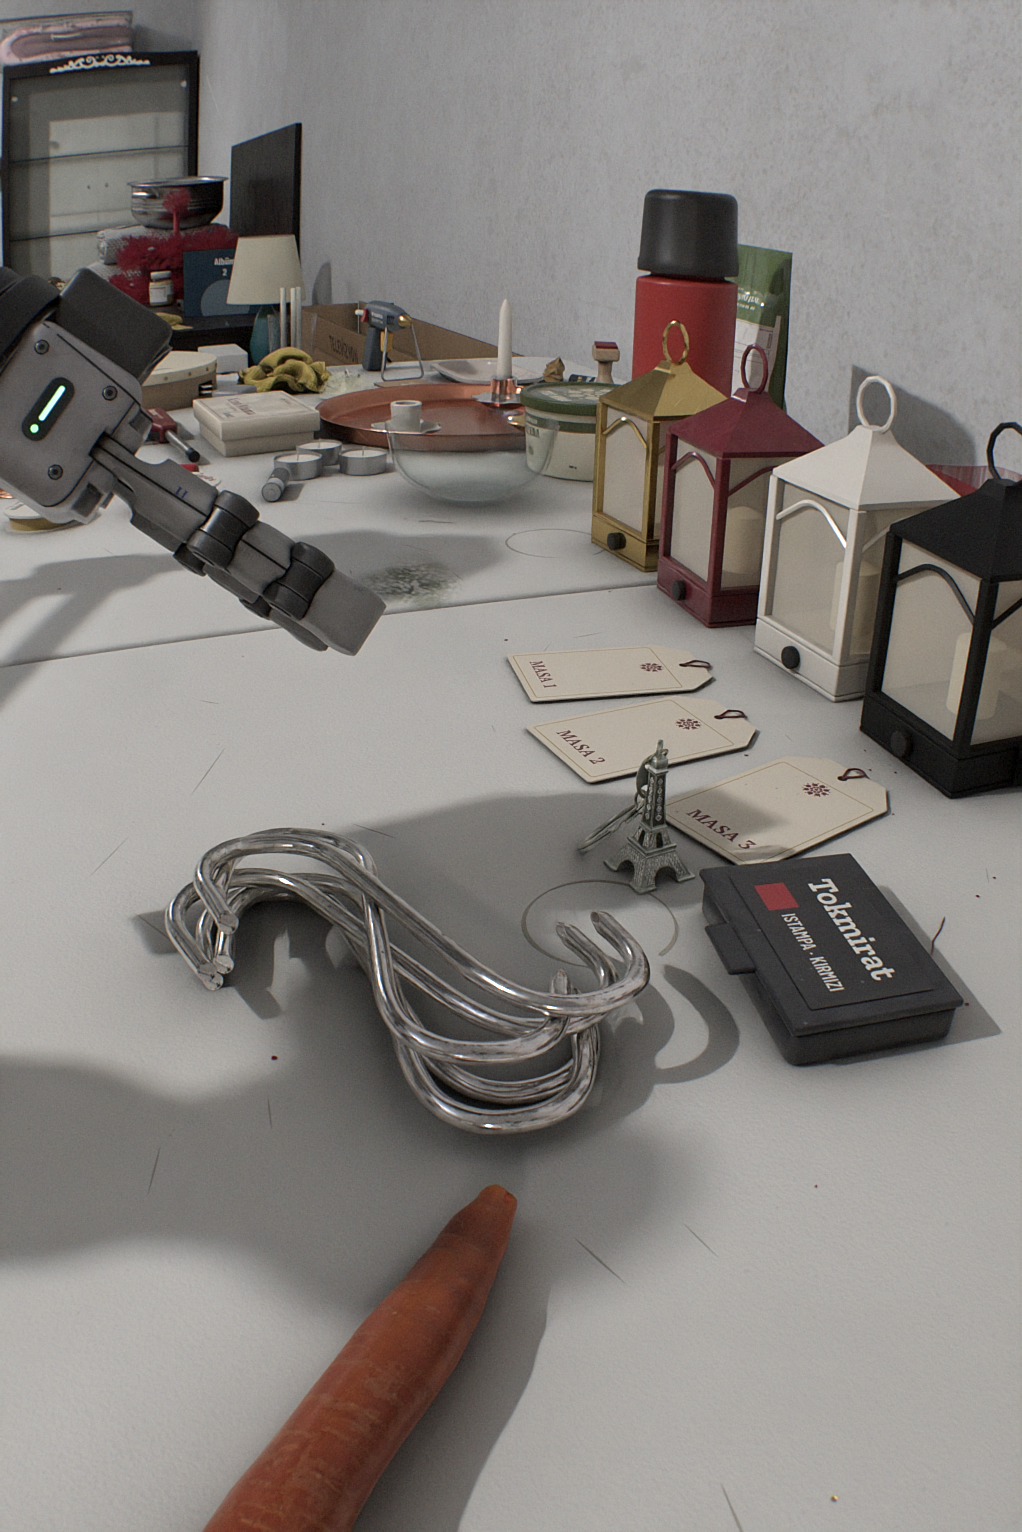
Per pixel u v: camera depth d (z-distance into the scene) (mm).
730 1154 286
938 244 881
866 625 537
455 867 407
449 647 587
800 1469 200
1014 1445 200
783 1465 201
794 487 548
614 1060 319
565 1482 198
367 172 2383
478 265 1847
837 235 1002
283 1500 169
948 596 451
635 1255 256
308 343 2333
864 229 964
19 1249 241
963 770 455
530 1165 282
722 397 688
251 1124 289
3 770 455
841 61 932
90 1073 301
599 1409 216
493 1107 301
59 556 715
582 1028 309
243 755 476
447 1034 327
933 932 376
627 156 1333
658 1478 199
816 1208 269
